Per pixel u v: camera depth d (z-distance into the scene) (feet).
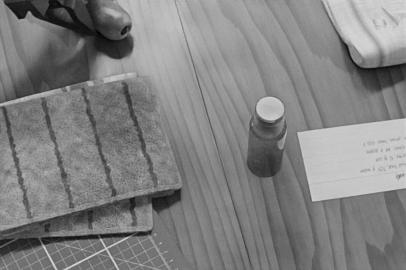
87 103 3.159
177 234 3.025
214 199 3.085
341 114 3.240
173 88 3.288
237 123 3.221
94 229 3.004
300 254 2.993
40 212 2.983
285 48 3.370
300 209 3.068
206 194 3.094
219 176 3.125
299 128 3.213
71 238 3.003
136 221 3.019
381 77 3.313
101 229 3.005
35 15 3.046
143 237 3.007
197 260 2.983
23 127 3.127
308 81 3.303
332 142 3.183
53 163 3.064
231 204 3.077
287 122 3.224
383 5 3.420
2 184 3.027
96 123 3.136
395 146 3.178
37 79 3.305
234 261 2.981
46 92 3.231
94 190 3.021
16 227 2.964
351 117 3.234
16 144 3.097
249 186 3.108
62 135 3.114
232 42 3.381
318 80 3.305
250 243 3.011
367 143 3.183
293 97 3.272
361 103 3.261
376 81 3.305
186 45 3.374
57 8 3.228
